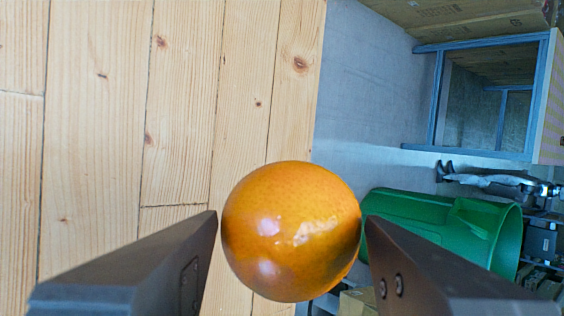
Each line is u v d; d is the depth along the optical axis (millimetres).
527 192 2541
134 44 314
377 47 2145
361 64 2050
